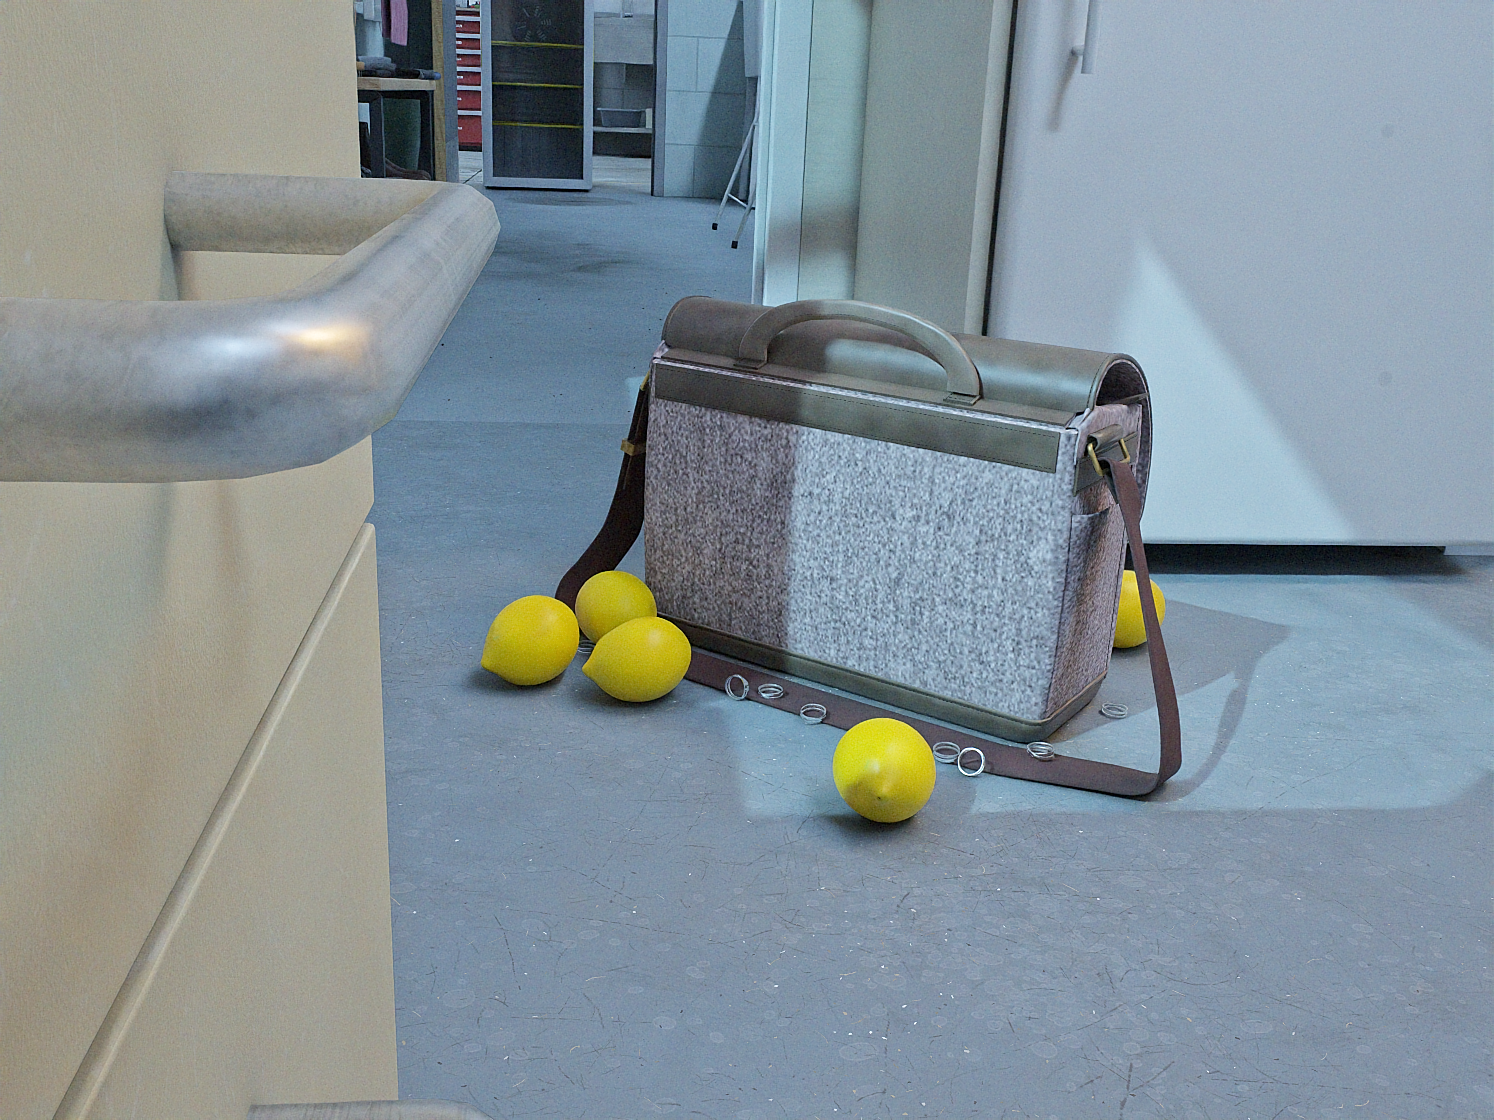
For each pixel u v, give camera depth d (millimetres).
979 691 1046
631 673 1053
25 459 74
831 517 1081
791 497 1098
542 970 752
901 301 1619
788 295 1907
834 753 927
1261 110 1275
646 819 913
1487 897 864
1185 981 767
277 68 236
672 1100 660
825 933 797
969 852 890
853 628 1095
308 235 177
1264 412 1366
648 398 1169
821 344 1086
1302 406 1368
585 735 1028
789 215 1874
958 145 1374
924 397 1026
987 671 1037
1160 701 941
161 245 173
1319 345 1350
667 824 908
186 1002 186
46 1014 138
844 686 1117
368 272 93
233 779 219
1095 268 1305
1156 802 965
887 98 1704
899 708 1097
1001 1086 679
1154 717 1100
